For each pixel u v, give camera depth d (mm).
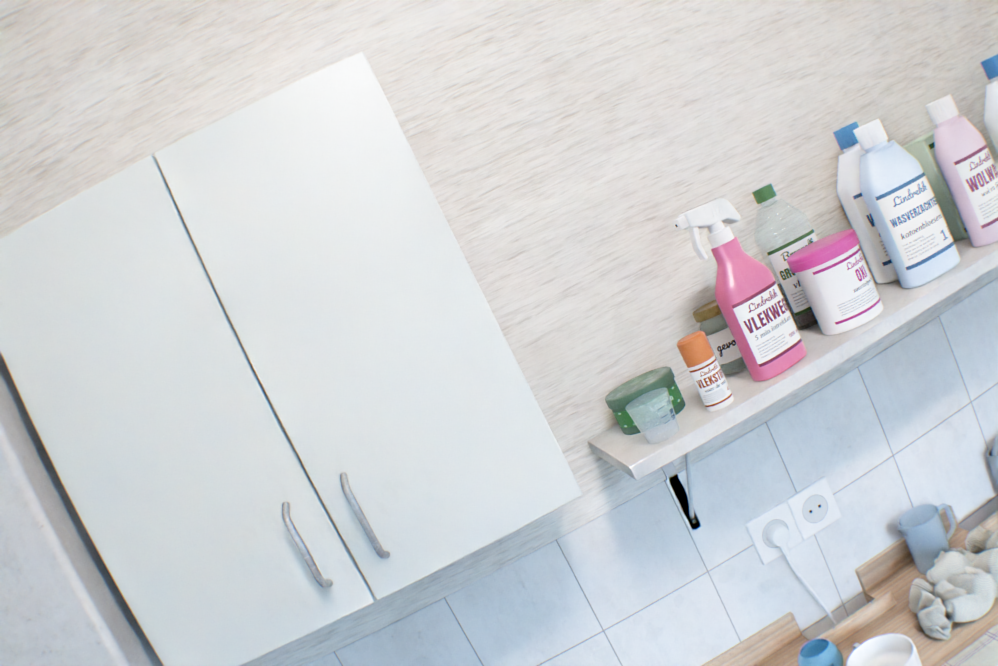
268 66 1180
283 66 1183
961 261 1125
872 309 1083
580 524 1243
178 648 896
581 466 1244
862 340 1047
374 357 935
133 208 895
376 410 935
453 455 947
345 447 929
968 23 1362
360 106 935
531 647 1227
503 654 1220
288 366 921
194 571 901
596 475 1248
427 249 945
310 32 1189
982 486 1350
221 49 1169
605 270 1252
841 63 1317
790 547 1283
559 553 1234
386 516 935
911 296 1090
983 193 1117
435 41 1217
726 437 1279
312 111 927
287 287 921
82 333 885
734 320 1064
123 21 1146
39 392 876
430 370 944
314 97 927
